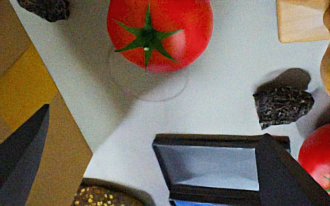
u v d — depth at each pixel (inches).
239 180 11.51
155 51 6.88
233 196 11.86
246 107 9.48
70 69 10.48
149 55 6.92
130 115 11.10
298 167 4.25
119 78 10.13
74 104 11.54
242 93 9.19
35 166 4.30
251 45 8.16
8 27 9.26
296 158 10.23
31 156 4.00
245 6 7.57
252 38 8.04
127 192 14.38
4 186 3.29
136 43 6.88
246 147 10.05
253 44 8.13
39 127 4.11
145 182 13.47
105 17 8.83
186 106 10.11
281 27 6.95
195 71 9.15
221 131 10.38
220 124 10.20
